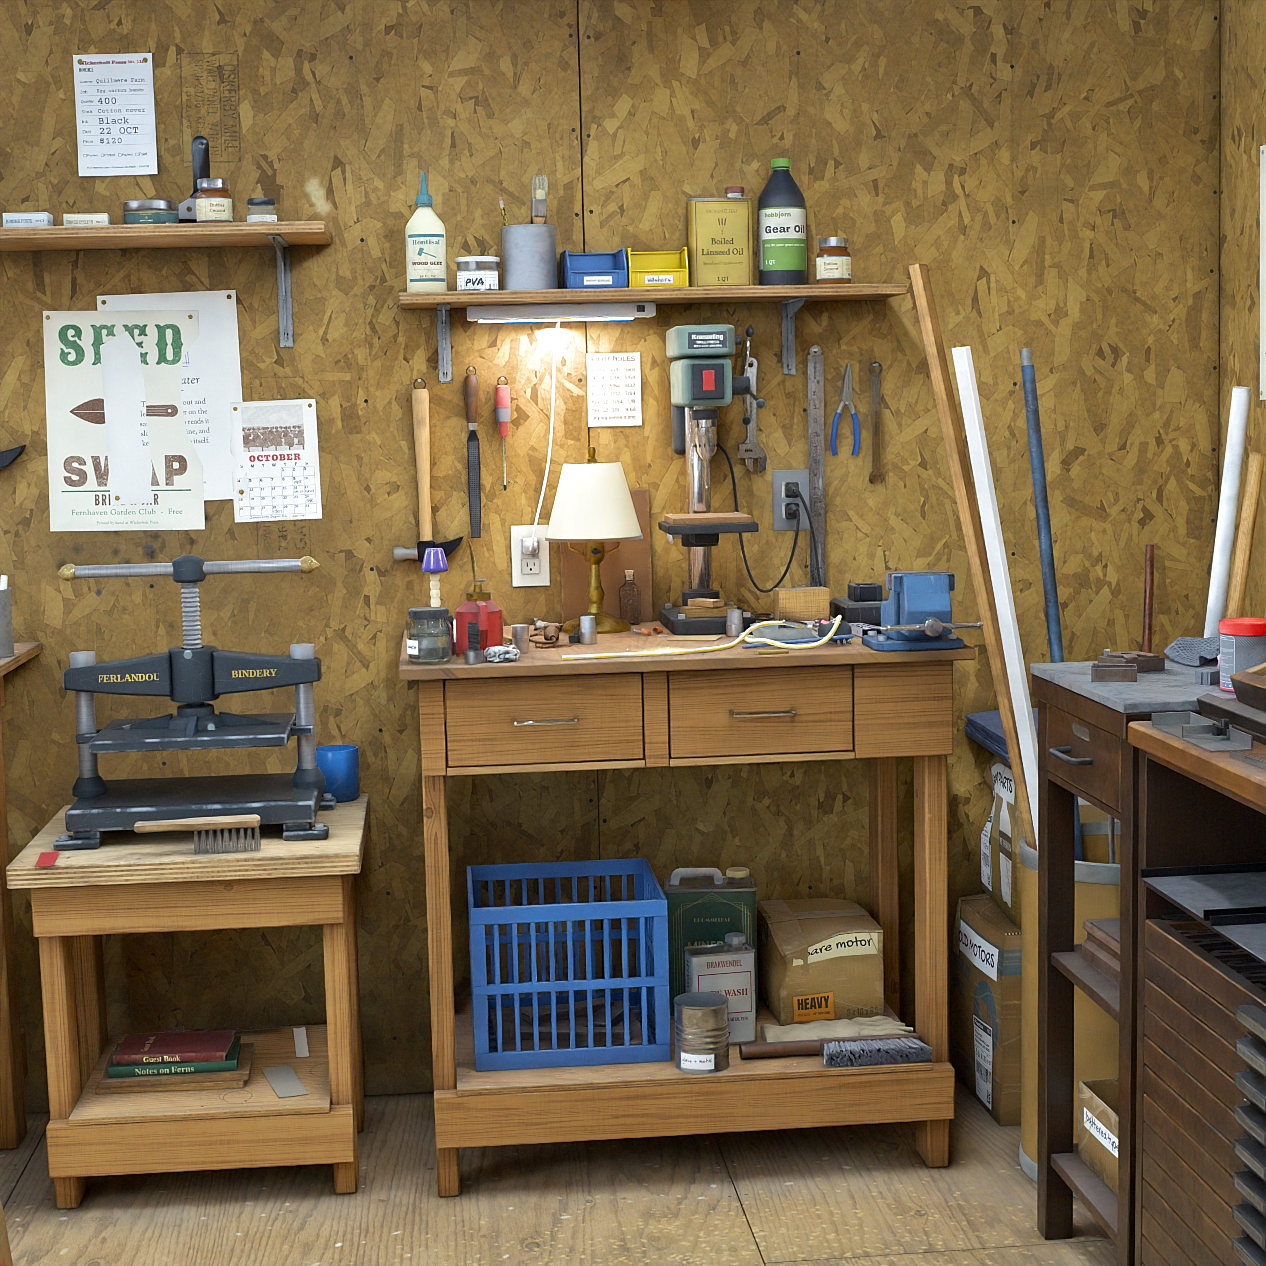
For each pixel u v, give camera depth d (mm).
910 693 3334
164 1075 3453
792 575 3872
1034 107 3819
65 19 3633
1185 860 2651
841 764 3922
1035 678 3077
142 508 3739
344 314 3738
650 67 3742
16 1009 3690
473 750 3274
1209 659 3009
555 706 3279
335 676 3809
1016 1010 3638
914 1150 3555
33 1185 3482
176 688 3453
